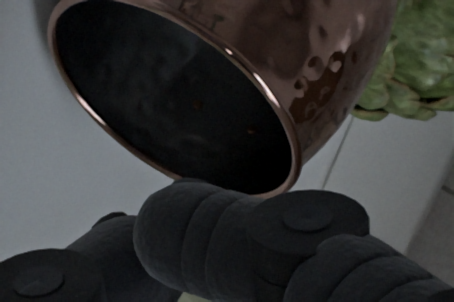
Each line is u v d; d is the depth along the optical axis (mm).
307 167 624
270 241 168
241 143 338
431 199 636
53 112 345
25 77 319
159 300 199
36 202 367
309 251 165
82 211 402
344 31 277
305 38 267
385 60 405
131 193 431
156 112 341
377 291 153
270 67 263
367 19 284
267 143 334
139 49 343
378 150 645
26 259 194
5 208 351
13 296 183
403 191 643
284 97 266
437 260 664
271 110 344
